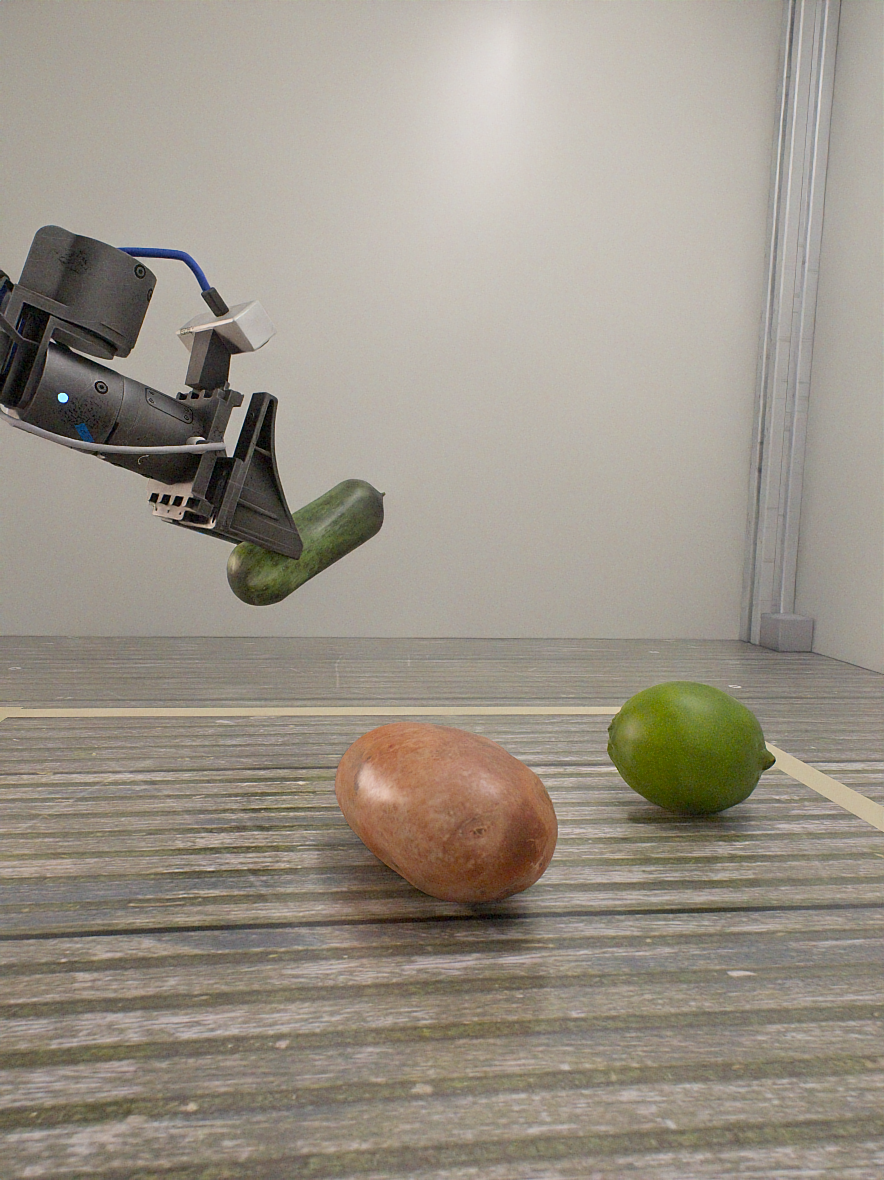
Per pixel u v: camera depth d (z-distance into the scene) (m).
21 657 0.700
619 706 0.572
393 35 0.787
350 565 0.837
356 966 0.241
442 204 0.809
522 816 0.255
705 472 0.870
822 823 0.363
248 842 0.328
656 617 0.881
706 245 0.844
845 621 0.769
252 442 0.534
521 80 0.805
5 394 0.476
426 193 0.806
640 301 0.842
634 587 0.875
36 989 0.227
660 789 0.353
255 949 0.249
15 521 0.796
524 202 0.818
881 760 0.460
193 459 0.534
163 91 0.769
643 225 0.834
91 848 0.319
